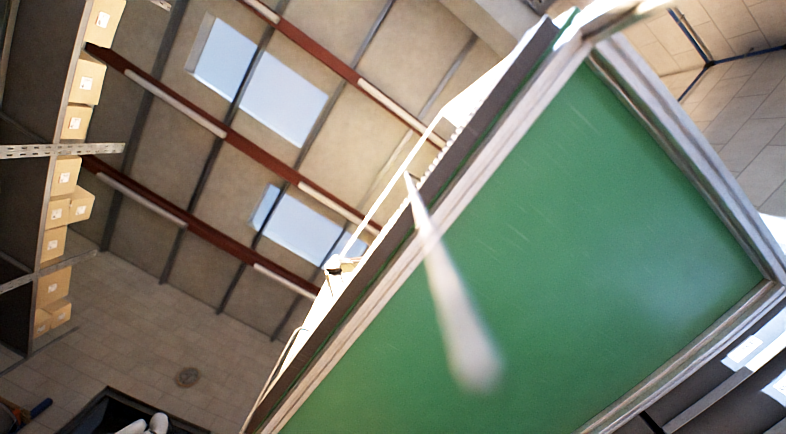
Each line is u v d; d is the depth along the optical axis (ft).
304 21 10.179
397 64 10.810
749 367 1.883
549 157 1.257
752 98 4.505
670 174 1.298
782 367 1.761
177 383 10.751
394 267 1.320
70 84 3.517
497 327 1.621
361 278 1.404
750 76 4.733
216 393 11.415
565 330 1.647
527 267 1.472
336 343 1.489
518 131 1.102
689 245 1.451
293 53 10.570
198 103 11.125
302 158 11.834
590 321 1.627
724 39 5.053
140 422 4.954
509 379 1.792
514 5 7.747
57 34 3.295
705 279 1.542
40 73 3.456
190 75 10.726
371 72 10.895
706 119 5.169
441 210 1.219
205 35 10.591
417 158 12.191
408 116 10.401
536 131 1.214
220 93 11.173
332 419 1.906
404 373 1.744
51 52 3.369
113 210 12.436
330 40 10.442
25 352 5.398
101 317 10.852
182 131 11.511
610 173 1.291
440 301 1.540
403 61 10.775
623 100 1.150
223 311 15.035
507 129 1.098
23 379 7.704
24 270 4.539
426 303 1.543
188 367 11.449
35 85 3.508
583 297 1.558
